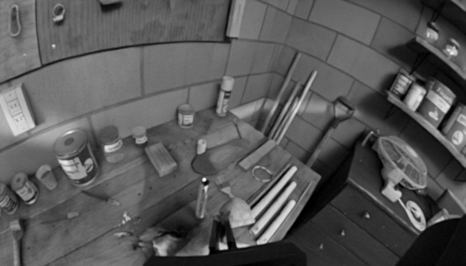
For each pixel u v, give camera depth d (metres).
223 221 0.173
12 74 0.172
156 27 0.425
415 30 0.483
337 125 0.939
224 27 0.609
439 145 0.548
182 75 0.628
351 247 0.686
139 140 0.524
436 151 0.567
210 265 0.081
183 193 0.465
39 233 0.221
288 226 0.450
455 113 0.385
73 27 0.252
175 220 0.394
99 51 0.353
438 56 0.342
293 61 1.040
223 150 0.620
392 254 0.519
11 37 0.132
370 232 0.596
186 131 0.674
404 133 0.701
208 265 0.081
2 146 0.201
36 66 0.221
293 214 0.485
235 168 0.585
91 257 0.253
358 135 0.910
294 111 1.074
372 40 0.674
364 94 0.813
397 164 0.559
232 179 0.545
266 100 1.289
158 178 0.481
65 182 0.360
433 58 0.403
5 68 0.149
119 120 0.522
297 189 0.567
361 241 0.638
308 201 1.306
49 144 0.343
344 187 0.649
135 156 0.518
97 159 0.461
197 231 0.374
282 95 1.185
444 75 0.442
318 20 0.830
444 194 0.437
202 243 0.191
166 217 0.397
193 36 0.539
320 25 0.835
